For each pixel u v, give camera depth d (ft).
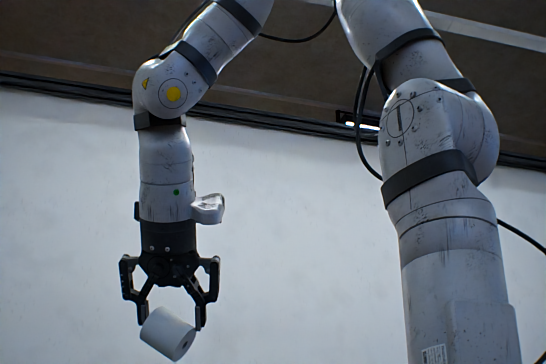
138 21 11.429
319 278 6.308
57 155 6.153
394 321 6.311
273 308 6.077
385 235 6.668
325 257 6.414
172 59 3.339
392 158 2.541
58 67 12.301
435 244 2.295
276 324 6.021
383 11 2.940
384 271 6.502
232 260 6.164
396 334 6.261
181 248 3.545
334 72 12.530
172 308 5.837
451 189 2.346
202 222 3.468
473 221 2.319
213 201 3.580
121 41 11.803
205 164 6.497
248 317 5.983
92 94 6.372
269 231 6.380
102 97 6.410
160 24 11.496
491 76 12.642
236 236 6.269
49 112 6.303
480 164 2.561
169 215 3.491
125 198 6.146
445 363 2.127
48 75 12.468
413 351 2.230
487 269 2.257
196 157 6.496
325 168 6.820
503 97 13.137
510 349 2.150
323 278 6.319
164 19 11.405
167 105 3.331
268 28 11.614
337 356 6.042
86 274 5.767
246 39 3.478
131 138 6.409
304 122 6.867
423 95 2.508
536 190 7.410
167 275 3.646
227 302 5.992
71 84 6.355
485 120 2.563
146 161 3.464
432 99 2.483
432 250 2.292
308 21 11.492
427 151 2.425
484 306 2.191
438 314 2.200
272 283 6.173
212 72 3.417
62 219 5.918
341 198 6.727
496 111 13.486
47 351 5.428
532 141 14.216
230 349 5.822
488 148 2.555
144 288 3.644
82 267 5.785
